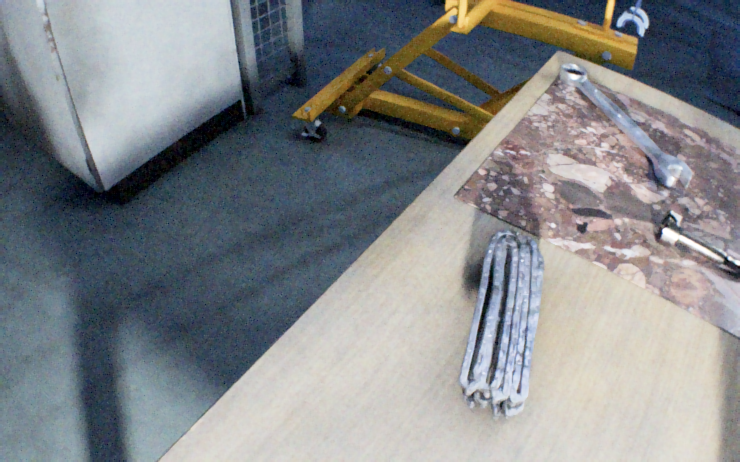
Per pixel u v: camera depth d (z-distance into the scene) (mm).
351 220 1383
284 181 1496
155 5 1224
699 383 354
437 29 1294
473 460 328
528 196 509
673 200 506
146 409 999
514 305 381
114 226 1380
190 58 1416
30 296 1200
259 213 1406
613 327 399
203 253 1307
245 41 1540
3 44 1247
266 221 1384
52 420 959
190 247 1322
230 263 1283
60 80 1089
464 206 501
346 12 2379
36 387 1014
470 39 2163
